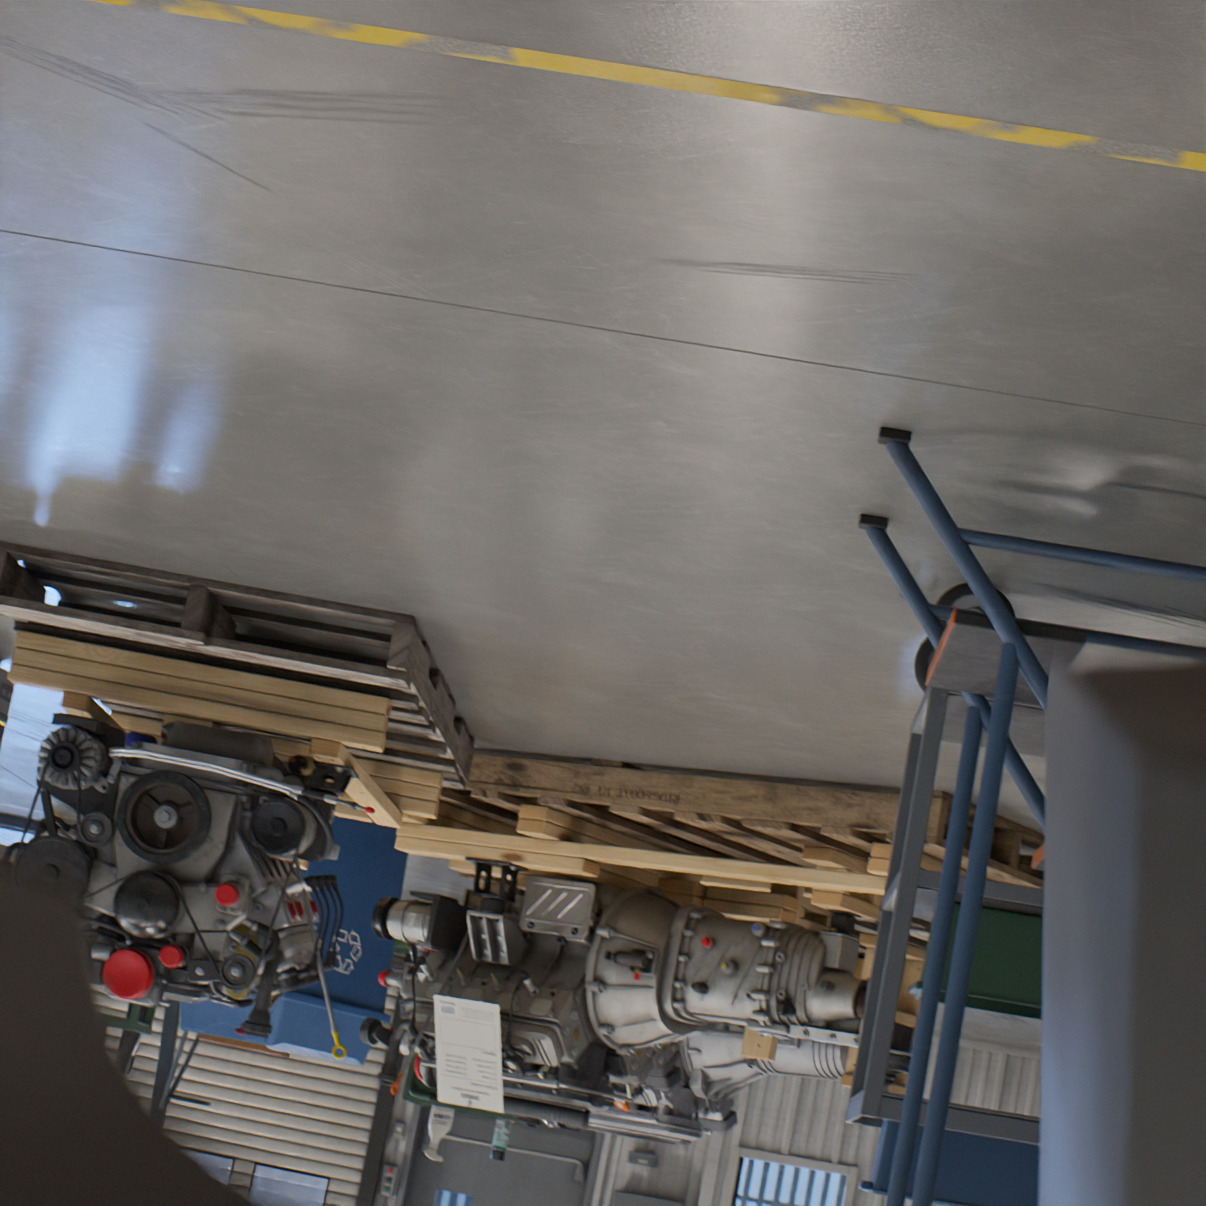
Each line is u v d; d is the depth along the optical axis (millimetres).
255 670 6803
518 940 8290
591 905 8159
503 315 4075
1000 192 3238
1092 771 150
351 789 7236
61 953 120
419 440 4875
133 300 4379
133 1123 102
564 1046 8058
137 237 4057
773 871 7767
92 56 3387
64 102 3564
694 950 8093
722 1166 16161
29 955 120
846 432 4317
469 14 3042
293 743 7811
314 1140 16741
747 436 4446
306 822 6542
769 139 3220
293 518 5694
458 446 4863
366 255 3928
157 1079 15240
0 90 3567
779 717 6847
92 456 5508
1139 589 4927
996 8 2769
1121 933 143
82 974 117
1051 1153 166
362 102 3360
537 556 5594
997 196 3252
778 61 3001
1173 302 3478
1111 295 3498
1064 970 160
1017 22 2790
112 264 4213
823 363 4000
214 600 6612
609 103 3210
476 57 3153
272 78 3341
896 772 7326
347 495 5397
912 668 5967
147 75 3413
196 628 6488
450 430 4768
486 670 6986
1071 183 3169
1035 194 3222
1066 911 159
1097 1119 151
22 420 5328
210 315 4375
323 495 5437
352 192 3682
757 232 3528
